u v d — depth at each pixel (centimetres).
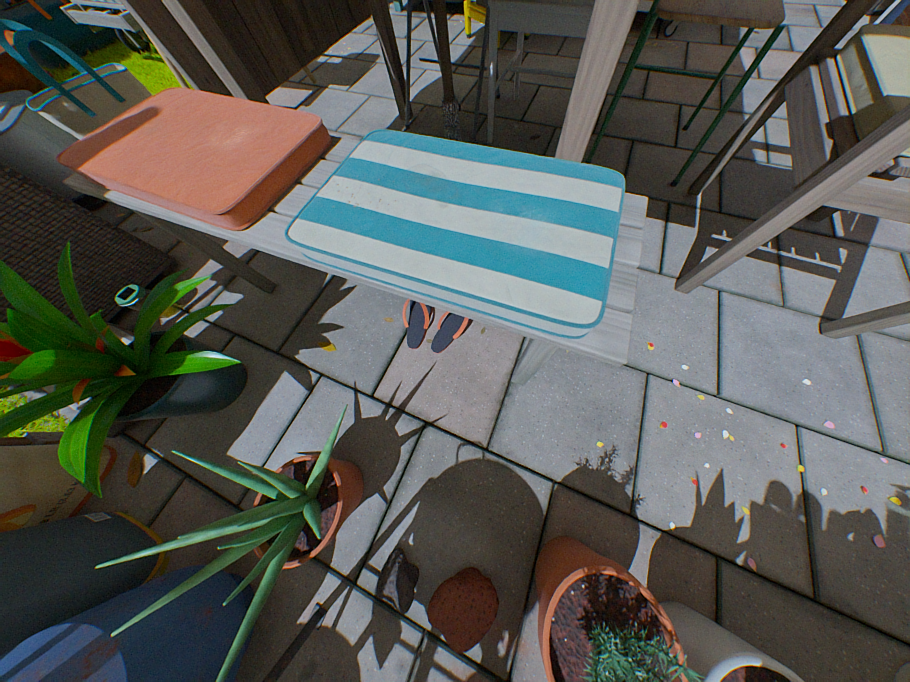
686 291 82.8
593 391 72.5
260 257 100.5
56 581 46.4
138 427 74.8
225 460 69.7
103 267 82.6
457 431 69.9
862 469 61.6
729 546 56.9
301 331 85.4
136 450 71.9
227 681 44.6
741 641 40.8
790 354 74.0
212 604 46.7
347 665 52.2
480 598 50.4
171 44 62.3
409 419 71.8
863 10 57.2
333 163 51.3
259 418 74.0
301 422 73.0
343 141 54.3
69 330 52.3
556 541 56.4
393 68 116.2
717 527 58.4
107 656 35.0
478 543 59.4
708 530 58.2
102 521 60.1
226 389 71.7
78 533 55.2
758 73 139.1
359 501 63.2
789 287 83.1
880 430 65.1
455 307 35.9
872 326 67.0
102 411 54.3
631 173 109.9
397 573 54.2
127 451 72.0
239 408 75.6
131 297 80.5
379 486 65.3
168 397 57.9
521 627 53.9
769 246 90.2
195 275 98.2
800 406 68.1
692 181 106.0
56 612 45.5
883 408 66.9
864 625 51.3
